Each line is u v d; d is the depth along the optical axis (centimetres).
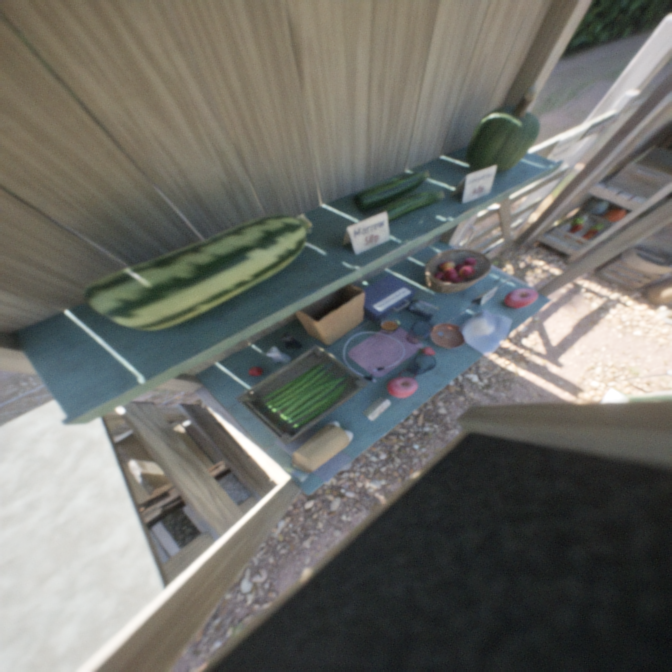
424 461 135.8
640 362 167.2
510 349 171.2
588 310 186.7
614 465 9.5
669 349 172.5
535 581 7.7
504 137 46.8
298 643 12.3
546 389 156.6
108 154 25.5
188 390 68.7
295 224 34.3
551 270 207.2
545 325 179.3
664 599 5.6
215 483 59.6
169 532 89.9
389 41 32.4
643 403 9.0
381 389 70.6
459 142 57.8
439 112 47.0
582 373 162.2
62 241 29.0
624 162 180.4
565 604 6.7
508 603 7.6
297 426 63.5
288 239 33.7
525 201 178.2
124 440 76.9
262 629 15.6
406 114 43.0
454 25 35.7
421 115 45.1
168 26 21.5
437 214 47.7
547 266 209.3
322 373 69.8
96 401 29.6
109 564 33.1
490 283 90.2
